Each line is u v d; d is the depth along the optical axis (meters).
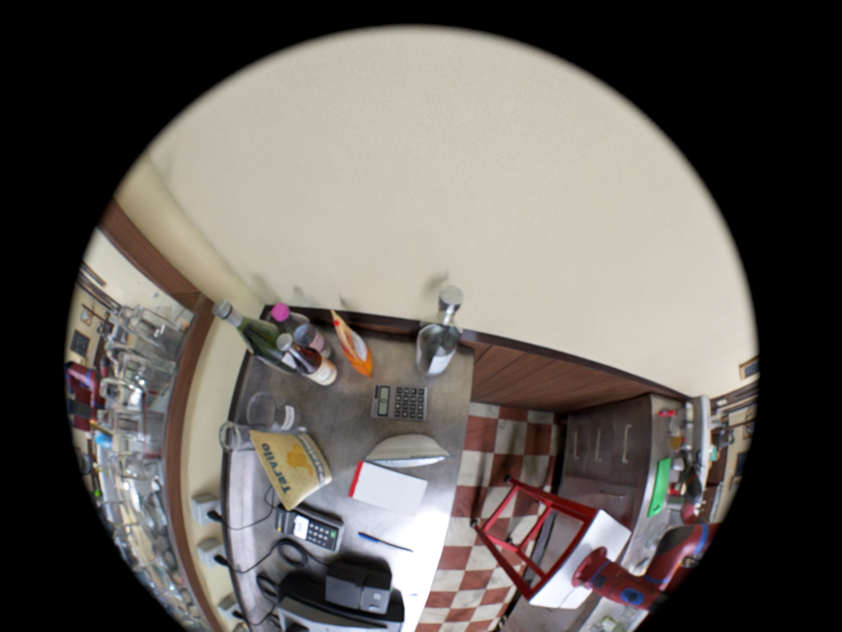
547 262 0.235
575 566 0.346
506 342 0.501
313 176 0.159
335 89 0.051
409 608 0.320
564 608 0.381
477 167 0.137
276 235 0.254
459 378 0.525
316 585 0.328
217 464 0.348
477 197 0.175
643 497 0.396
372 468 0.453
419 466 0.462
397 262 0.309
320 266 0.335
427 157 0.137
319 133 0.102
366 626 0.223
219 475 0.348
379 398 0.496
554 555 0.791
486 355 0.606
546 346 0.468
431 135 0.110
